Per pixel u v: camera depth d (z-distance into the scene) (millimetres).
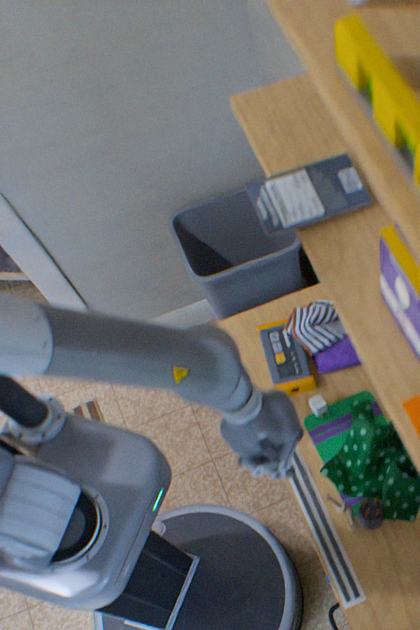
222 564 1810
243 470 2189
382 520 1169
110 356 624
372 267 789
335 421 1263
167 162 1735
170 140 1681
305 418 1265
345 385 1292
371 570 1162
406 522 1193
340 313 768
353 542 1180
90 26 1362
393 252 656
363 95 444
